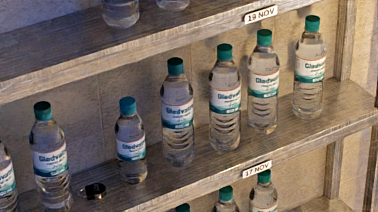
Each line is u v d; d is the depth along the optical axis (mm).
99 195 1677
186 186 1691
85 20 1539
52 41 1481
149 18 1539
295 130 1849
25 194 1701
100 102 1705
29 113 1630
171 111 1674
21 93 1388
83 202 1677
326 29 1936
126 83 1716
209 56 1795
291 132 1844
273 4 1577
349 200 2297
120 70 1692
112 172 1749
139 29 1507
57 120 1672
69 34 1500
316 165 2153
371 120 1892
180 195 1694
